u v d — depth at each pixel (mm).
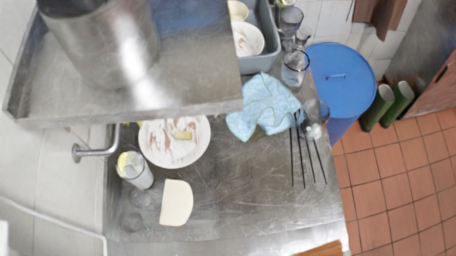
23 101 426
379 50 1633
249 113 911
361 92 1343
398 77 1646
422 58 1362
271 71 1024
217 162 876
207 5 492
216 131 929
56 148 542
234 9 1153
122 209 819
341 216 747
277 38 956
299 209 776
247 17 1159
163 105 402
